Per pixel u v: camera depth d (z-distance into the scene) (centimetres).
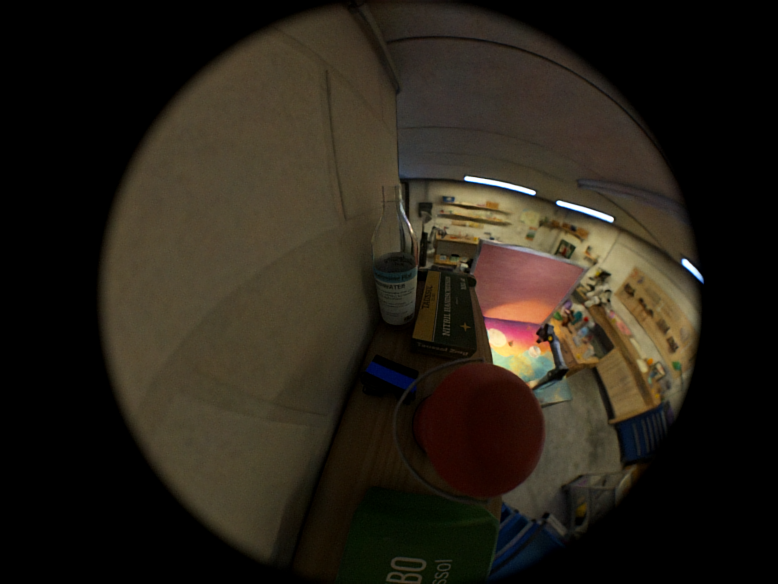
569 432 75.8
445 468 5.0
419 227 387.0
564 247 254.5
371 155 18.0
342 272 17.7
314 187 10.0
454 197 292.5
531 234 305.1
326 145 9.3
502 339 122.8
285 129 5.1
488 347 27.4
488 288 123.5
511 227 314.3
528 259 92.9
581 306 147.5
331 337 16.6
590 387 104.8
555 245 288.6
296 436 9.3
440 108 29.9
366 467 12.7
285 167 6.6
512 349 112.7
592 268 170.9
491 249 99.1
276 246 8.1
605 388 82.0
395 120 23.5
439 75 13.7
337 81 5.6
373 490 9.3
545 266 90.4
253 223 6.0
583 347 94.6
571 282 87.8
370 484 10.8
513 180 146.6
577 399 102.3
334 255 15.4
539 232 292.5
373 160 19.1
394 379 21.2
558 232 268.4
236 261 5.4
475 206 309.3
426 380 23.4
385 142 21.7
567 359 102.0
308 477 9.0
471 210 319.2
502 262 102.9
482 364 10.3
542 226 278.9
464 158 96.8
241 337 6.0
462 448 5.1
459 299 30.6
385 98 15.4
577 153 23.4
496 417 5.8
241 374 5.7
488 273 113.6
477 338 29.5
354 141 12.8
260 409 6.6
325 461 13.1
